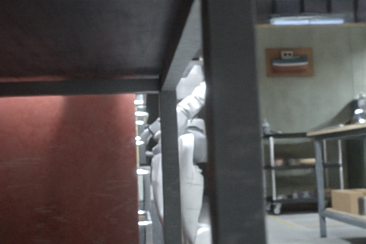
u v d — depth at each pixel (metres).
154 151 1.545
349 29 6.152
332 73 6.079
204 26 0.525
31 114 1.572
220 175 0.493
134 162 1.586
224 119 0.498
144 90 1.470
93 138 1.582
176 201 1.443
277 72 5.991
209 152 0.518
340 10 9.450
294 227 4.442
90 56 1.194
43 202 1.550
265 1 9.336
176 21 0.903
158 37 1.037
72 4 0.802
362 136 3.930
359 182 5.675
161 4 0.820
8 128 1.561
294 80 6.028
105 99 1.597
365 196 3.495
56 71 1.366
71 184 1.562
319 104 6.028
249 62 0.506
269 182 5.883
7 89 1.435
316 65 6.071
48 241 1.540
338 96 6.058
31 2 0.784
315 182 5.932
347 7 9.469
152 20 0.911
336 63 6.096
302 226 4.485
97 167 1.575
